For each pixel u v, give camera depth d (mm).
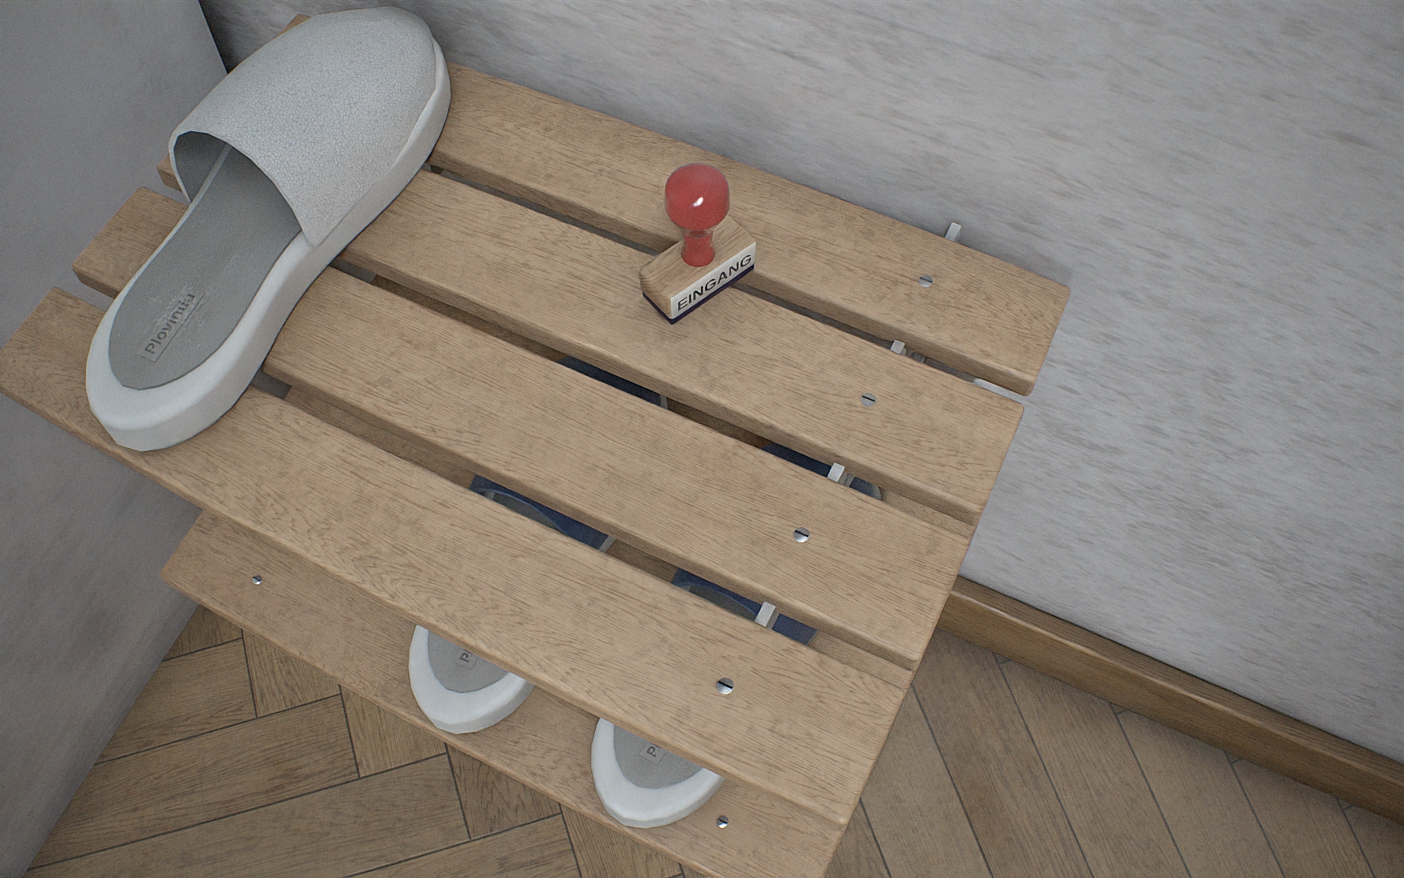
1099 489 731
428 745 910
